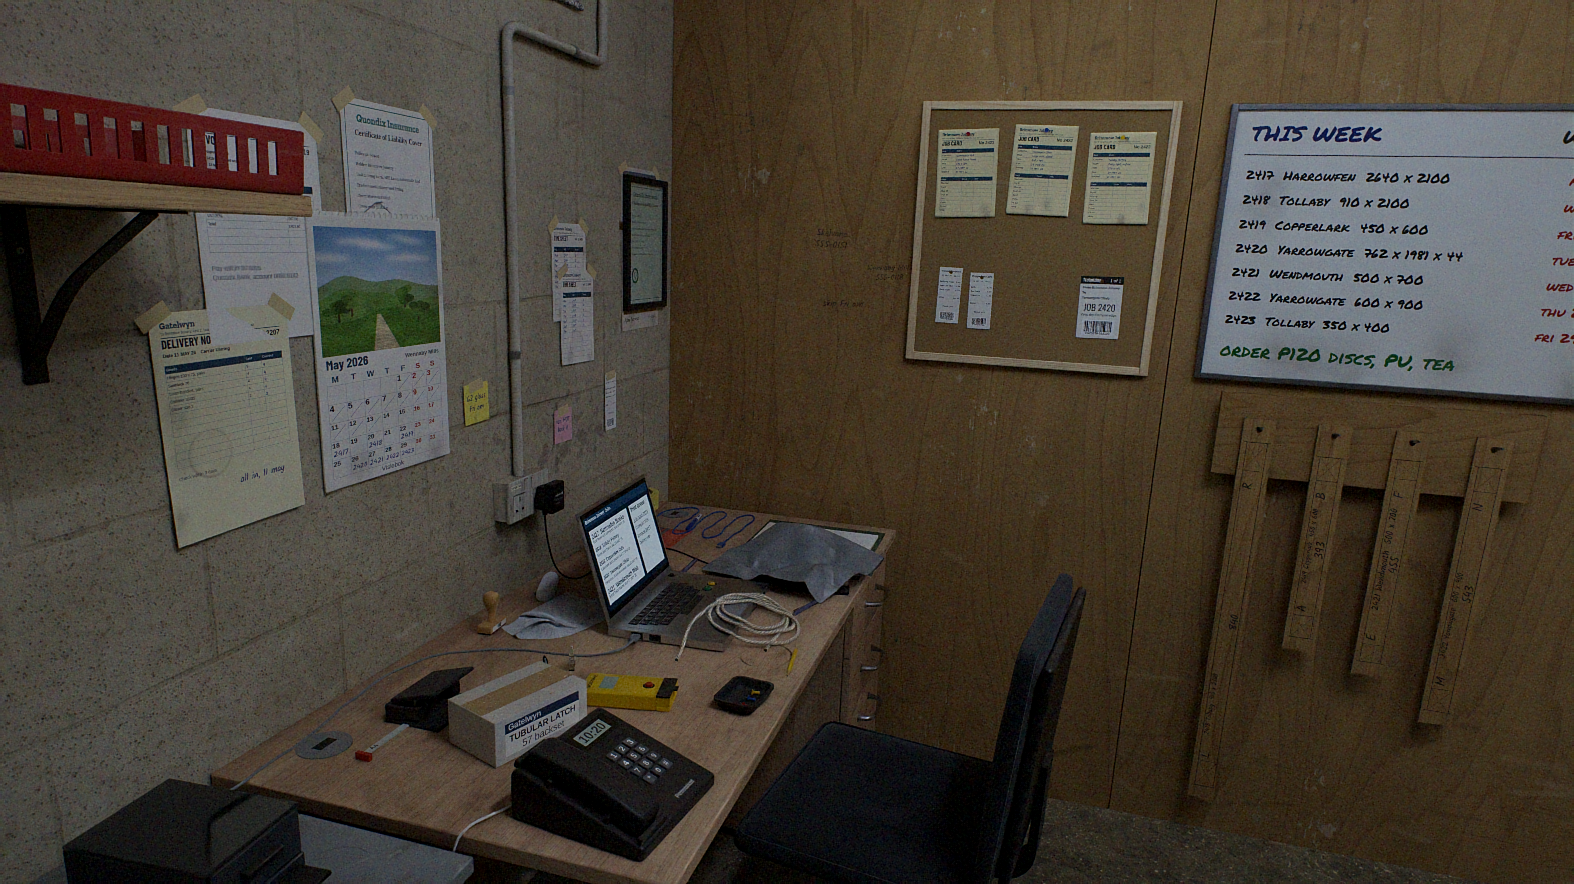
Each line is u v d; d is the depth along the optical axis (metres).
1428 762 2.272
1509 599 2.149
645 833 1.122
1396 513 2.135
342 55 1.359
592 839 1.139
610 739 1.277
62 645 1.052
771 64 2.375
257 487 1.285
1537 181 1.962
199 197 0.862
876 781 1.809
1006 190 2.266
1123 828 2.448
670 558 2.186
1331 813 2.363
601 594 1.732
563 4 1.913
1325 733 2.327
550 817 1.160
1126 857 2.330
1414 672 2.239
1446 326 2.063
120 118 0.779
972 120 2.255
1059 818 2.479
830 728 1.998
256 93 1.225
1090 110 2.177
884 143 2.336
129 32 1.054
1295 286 2.131
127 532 1.114
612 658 1.655
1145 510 2.339
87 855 0.906
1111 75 2.159
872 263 2.406
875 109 2.325
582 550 2.216
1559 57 1.918
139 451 1.118
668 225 2.526
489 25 1.685
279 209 0.950
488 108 1.707
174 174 0.833
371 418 1.486
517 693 1.370
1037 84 2.208
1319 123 2.052
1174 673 2.403
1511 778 2.226
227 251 1.203
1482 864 2.285
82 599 1.069
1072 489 2.380
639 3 2.234
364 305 1.445
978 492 2.451
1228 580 2.267
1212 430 2.256
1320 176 2.072
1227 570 2.263
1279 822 2.405
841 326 2.464
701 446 2.652
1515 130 1.955
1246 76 2.083
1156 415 2.285
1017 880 2.227
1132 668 2.431
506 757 1.312
